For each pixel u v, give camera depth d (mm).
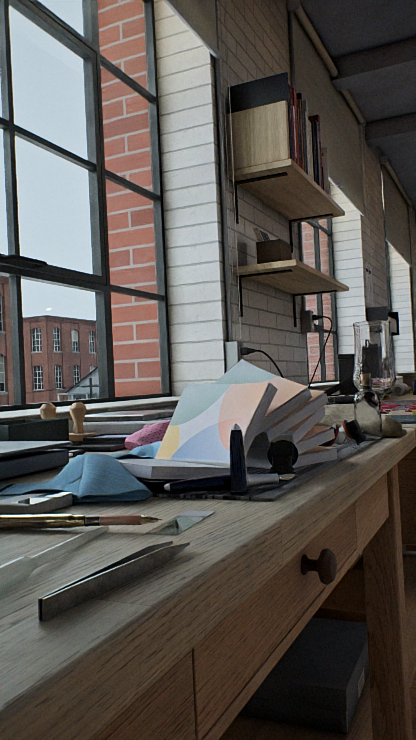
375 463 805
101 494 555
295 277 2396
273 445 653
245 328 2336
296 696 1466
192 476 613
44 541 437
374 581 1114
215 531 442
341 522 794
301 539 508
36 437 1046
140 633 285
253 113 2199
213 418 714
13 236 1546
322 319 4153
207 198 2164
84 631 274
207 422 717
